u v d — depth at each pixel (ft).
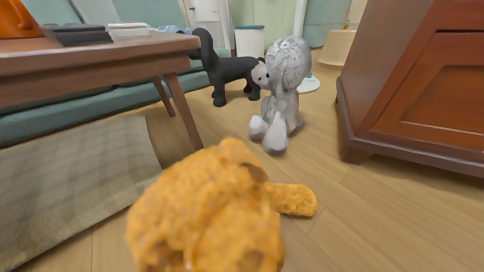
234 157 0.372
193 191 0.293
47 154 1.116
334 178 1.121
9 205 0.802
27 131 1.505
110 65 0.613
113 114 1.987
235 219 0.289
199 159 0.347
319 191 1.040
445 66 0.646
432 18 0.572
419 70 0.678
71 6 2.481
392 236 0.818
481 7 0.516
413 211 0.920
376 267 0.718
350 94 1.324
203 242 0.265
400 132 0.876
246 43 2.918
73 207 0.815
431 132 0.812
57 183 0.912
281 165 1.232
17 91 0.490
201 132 1.622
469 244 0.782
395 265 0.723
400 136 0.892
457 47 0.592
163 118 1.876
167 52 0.679
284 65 0.941
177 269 0.381
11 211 0.780
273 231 0.293
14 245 0.692
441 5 0.546
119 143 1.207
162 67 0.743
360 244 0.792
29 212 0.780
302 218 0.902
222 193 0.308
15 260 0.691
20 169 1.014
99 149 1.149
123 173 0.972
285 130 1.196
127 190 0.919
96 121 1.853
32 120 1.494
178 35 0.839
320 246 0.789
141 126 1.524
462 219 0.878
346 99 1.417
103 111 1.841
